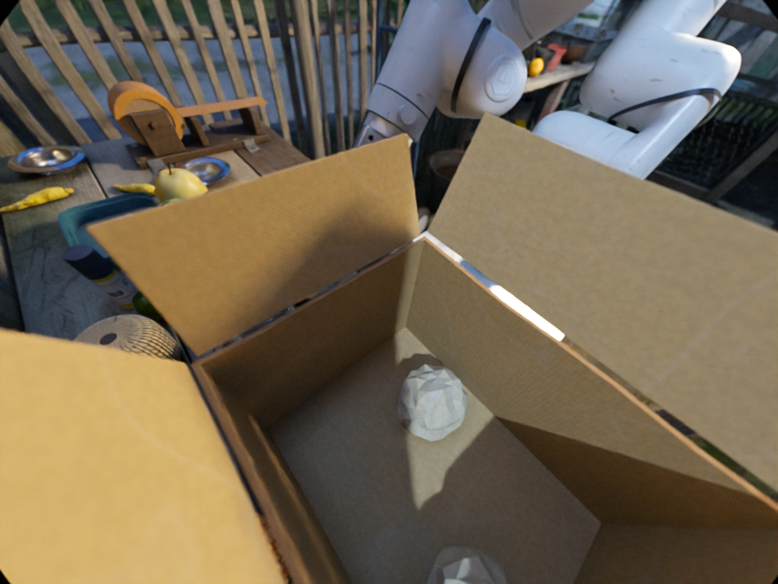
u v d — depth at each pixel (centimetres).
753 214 235.9
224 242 18.4
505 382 31.2
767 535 18.0
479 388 35.9
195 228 17.2
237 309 20.4
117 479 10.9
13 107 86.5
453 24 29.1
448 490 31.0
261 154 72.4
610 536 28.2
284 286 22.1
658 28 36.8
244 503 14.5
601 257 20.3
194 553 11.1
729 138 326.9
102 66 92.1
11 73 122.8
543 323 57.2
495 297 26.1
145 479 11.7
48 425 10.6
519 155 22.4
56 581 8.0
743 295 16.5
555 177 21.1
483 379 34.2
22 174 59.1
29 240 48.6
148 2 488.0
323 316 26.4
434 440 31.8
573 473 29.9
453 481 31.5
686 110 35.1
